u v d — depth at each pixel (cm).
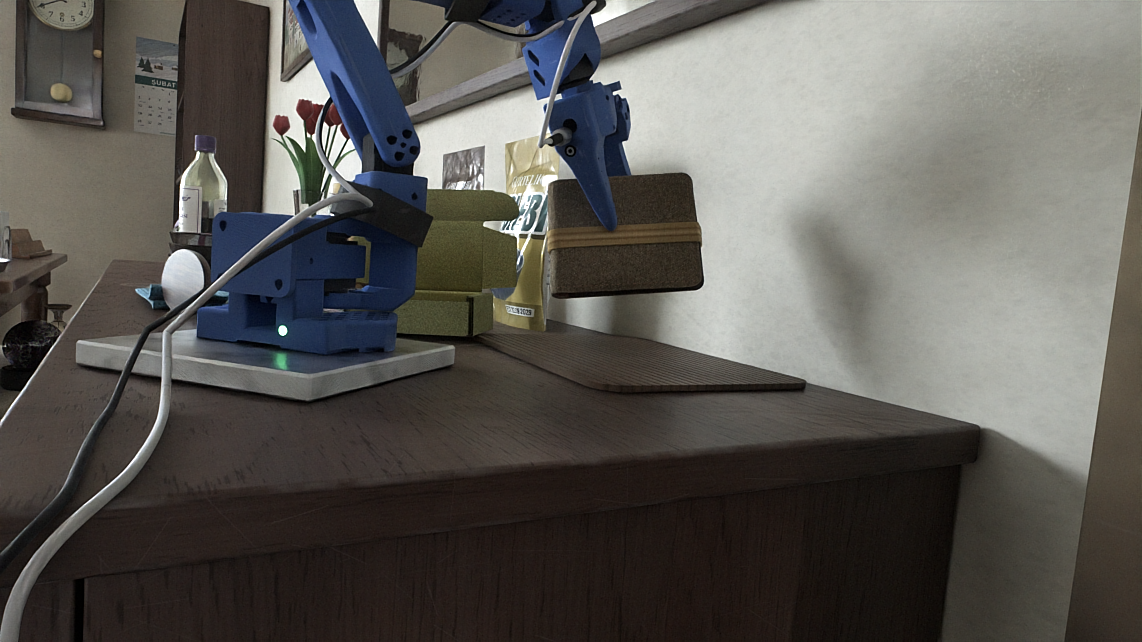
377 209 42.1
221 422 28.9
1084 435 36.9
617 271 53.5
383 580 25.3
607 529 29.9
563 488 27.4
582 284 53.2
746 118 58.2
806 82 53.0
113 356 36.5
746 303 57.8
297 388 33.2
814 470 34.3
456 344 56.8
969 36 42.6
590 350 56.1
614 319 73.8
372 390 37.2
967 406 42.2
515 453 27.8
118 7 326.8
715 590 33.4
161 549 20.8
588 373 45.1
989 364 41.1
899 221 46.3
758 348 56.5
